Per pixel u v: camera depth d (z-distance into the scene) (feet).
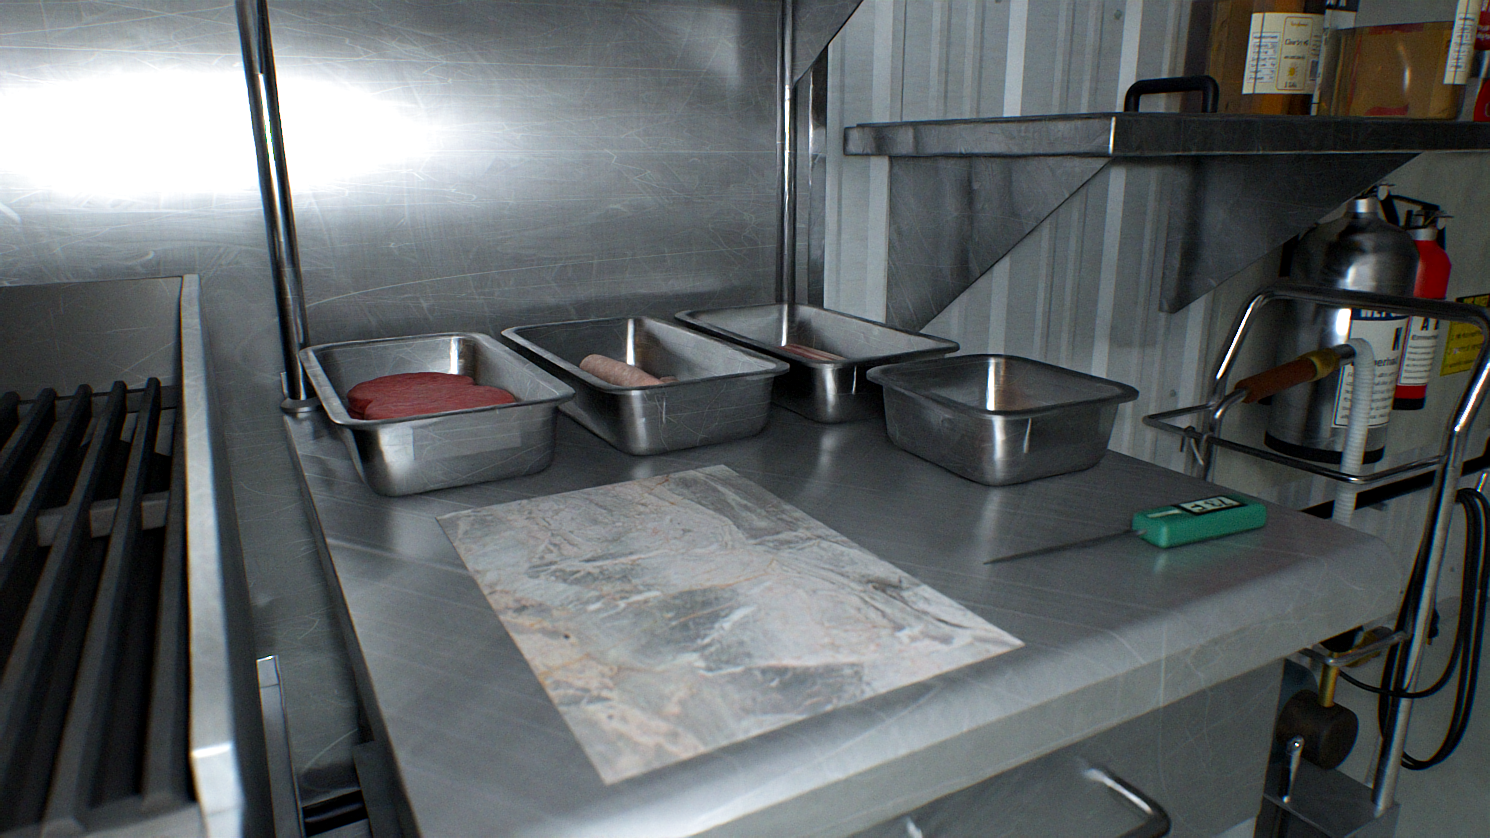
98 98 2.760
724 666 1.507
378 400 2.485
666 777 1.246
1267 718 1.916
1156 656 1.617
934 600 1.724
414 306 3.320
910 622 1.644
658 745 1.308
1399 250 4.923
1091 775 1.668
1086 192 4.763
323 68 3.018
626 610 1.693
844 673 1.485
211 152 2.925
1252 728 1.896
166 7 2.788
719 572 1.844
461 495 2.275
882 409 2.877
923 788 1.402
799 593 1.754
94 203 2.813
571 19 3.353
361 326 3.251
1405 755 4.309
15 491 2.005
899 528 2.060
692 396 2.527
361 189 3.152
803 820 1.298
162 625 1.279
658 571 1.850
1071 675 1.537
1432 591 3.929
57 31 2.681
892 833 1.451
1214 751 1.847
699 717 1.372
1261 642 1.763
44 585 1.400
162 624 1.281
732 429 2.633
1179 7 4.774
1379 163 4.080
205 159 2.922
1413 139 3.522
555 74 3.370
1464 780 5.764
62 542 1.555
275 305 3.108
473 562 1.896
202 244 2.970
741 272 3.913
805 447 2.626
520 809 1.187
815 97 3.877
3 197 2.708
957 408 2.225
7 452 2.028
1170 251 5.029
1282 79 4.257
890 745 1.365
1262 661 1.780
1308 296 4.423
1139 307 5.156
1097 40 4.562
